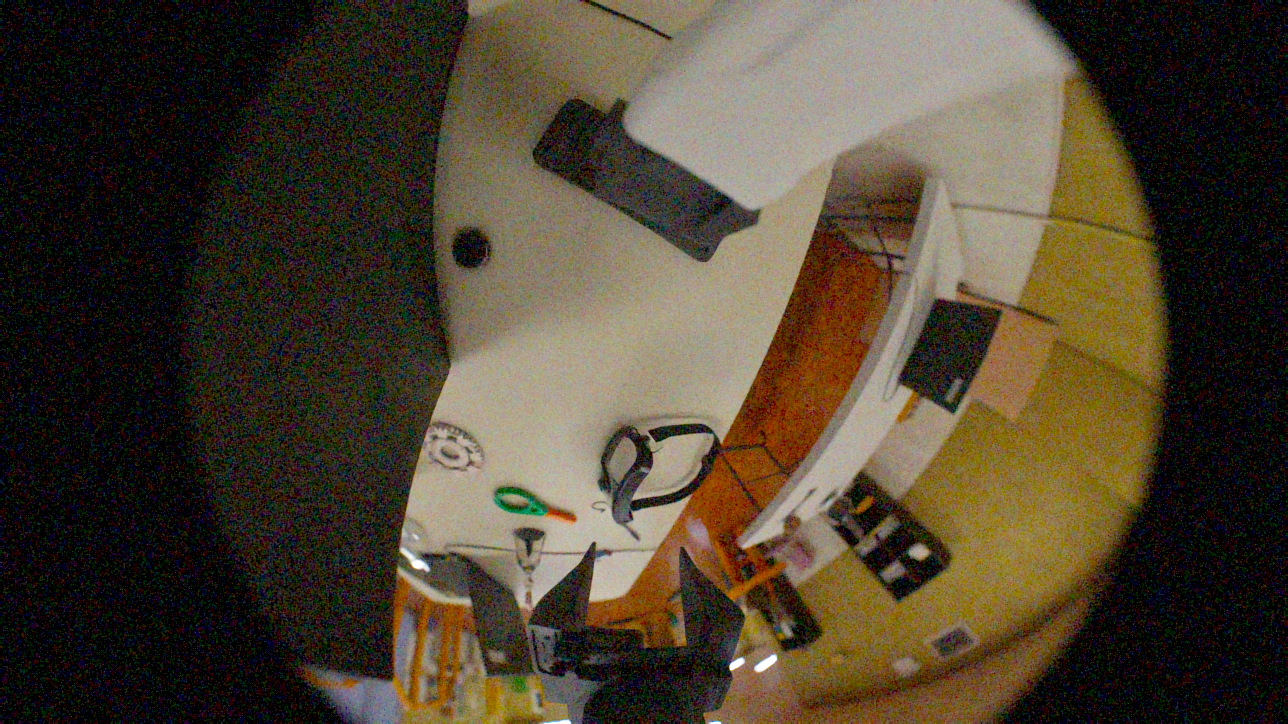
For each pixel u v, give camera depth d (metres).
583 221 0.195
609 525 0.404
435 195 0.134
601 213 0.197
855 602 1.633
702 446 0.383
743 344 0.320
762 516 0.778
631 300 0.243
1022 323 0.612
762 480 2.160
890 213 0.763
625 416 0.302
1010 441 0.900
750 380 0.356
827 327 1.513
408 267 0.105
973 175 0.304
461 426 0.225
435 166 0.119
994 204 0.322
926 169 0.413
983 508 0.946
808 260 1.213
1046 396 0.554
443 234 0.151
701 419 0.353
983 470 1.056
